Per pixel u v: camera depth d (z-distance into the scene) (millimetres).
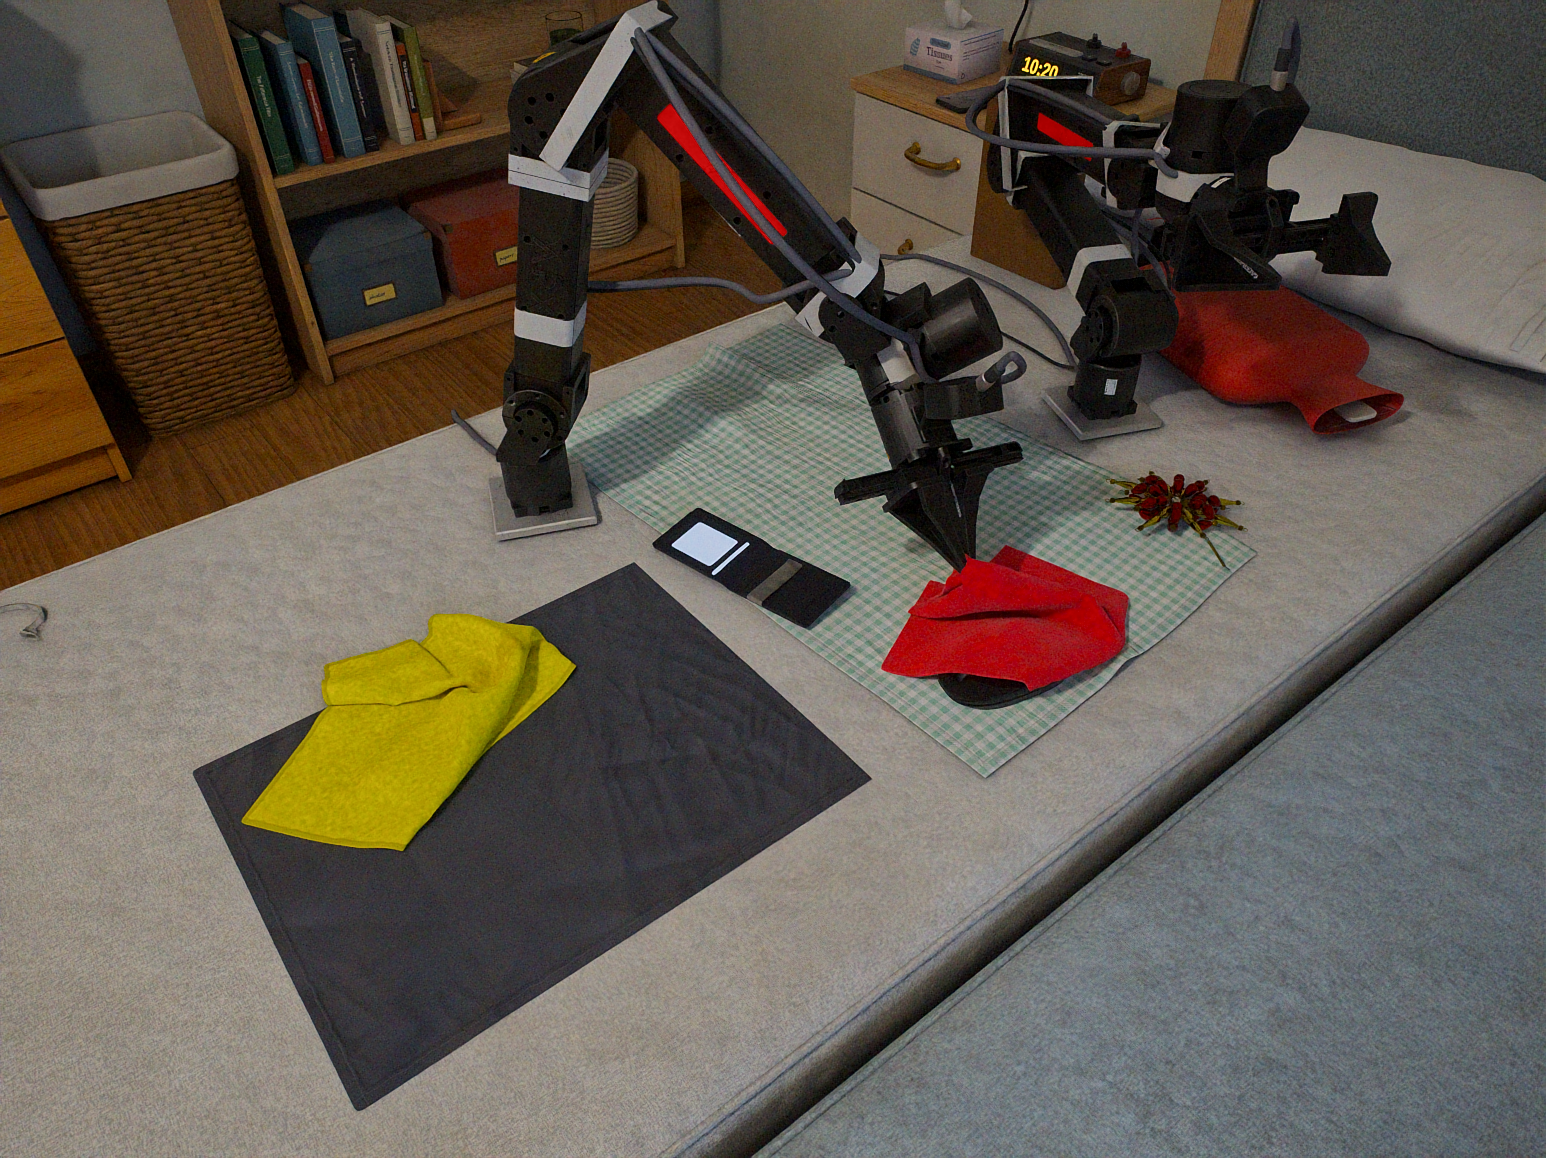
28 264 1774
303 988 678
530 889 729
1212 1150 601
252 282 2121
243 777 804
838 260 823
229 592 961
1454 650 894
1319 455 1107
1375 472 1084
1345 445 1120
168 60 2125
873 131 1958
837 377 1225
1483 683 865
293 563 990
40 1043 654
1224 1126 611
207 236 2027
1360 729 831
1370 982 675
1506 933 699
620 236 2642
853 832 764
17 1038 656
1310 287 1330
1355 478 1077
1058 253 1144
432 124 2200
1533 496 1090
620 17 782
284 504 1059
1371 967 682
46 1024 663
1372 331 1300
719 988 677
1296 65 854
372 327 2355
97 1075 639
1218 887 728
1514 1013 659
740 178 795
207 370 2160
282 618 934
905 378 871
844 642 903
